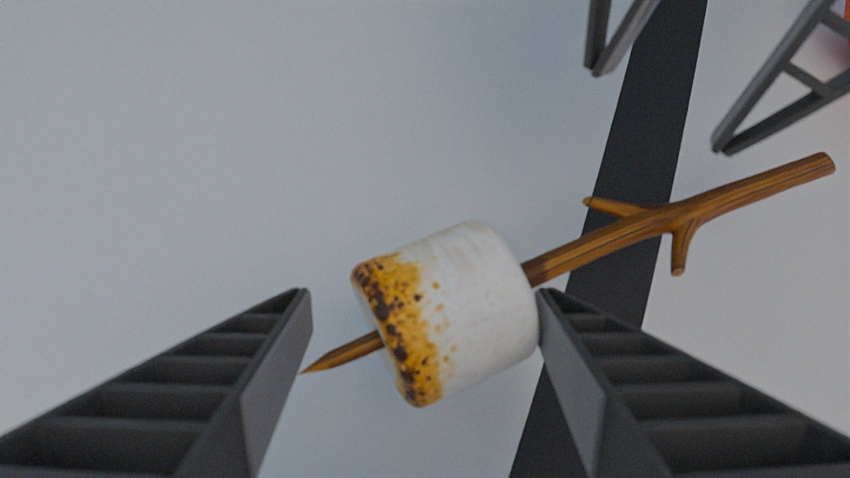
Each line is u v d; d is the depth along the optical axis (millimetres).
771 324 220
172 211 244
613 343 125
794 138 256
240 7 291
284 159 253
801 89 267
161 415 101
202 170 252
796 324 220
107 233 240
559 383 130
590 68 129
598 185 246
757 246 234
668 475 75
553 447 203
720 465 90
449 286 138
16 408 210
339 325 223
